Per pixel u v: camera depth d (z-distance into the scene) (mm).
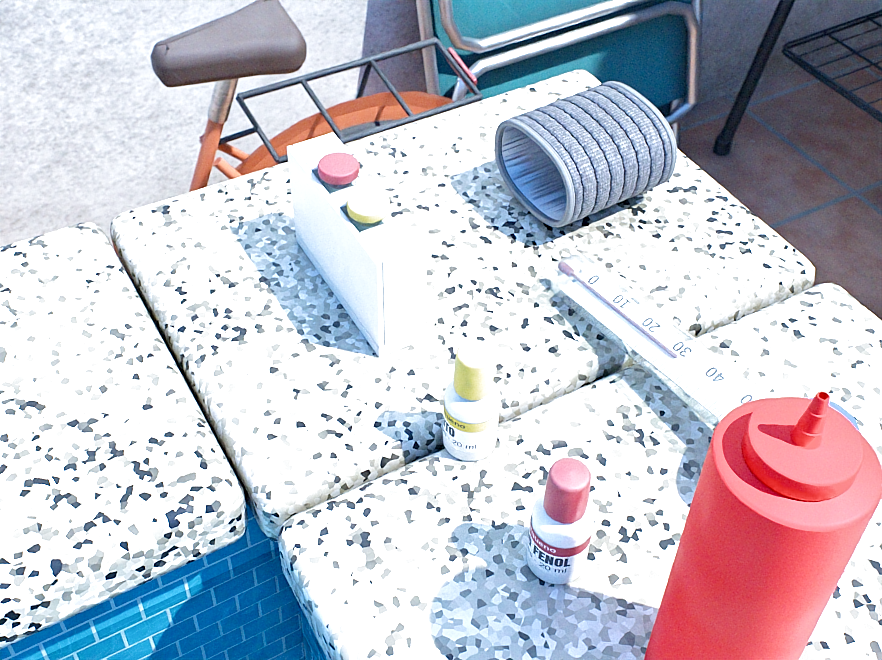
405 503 543
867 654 494
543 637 495
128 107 1535
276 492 548
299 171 620
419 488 549
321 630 509
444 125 764
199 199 703
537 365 609
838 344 624
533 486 552
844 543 361
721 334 629
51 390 590
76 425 574
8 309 632
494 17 1660
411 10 1671
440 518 537
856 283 1821
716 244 682
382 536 530
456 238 682
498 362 610
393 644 491
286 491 549
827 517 354
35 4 1382
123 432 571
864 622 505
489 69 1653
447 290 649
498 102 785
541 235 685
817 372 609
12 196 1536
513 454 565
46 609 524
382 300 580
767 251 678
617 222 695
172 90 1552
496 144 696
